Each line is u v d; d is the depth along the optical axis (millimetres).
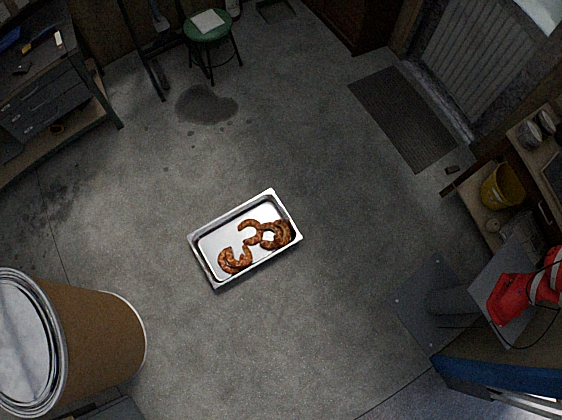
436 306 1718
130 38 2224
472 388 1429
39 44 1367
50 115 1655
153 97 2232
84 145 2134
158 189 2053
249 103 2219
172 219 2005
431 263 1943
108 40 2125
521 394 988
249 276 1926
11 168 1861
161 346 1807
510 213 1839
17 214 1994
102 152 2119
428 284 1909
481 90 1850
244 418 1706
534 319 1257
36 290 1003
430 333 1830
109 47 2178
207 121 2180
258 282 1918
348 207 2040
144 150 2122
